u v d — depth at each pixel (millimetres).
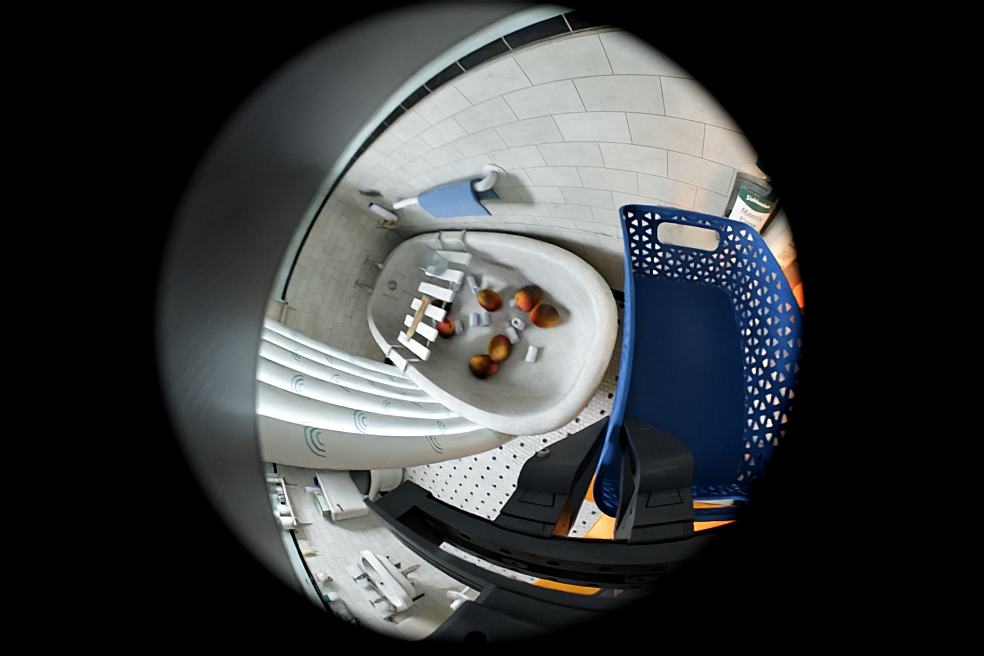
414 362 1042
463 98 273
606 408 901
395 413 598
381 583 449
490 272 1265
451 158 530
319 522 770
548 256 718
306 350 534
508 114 296
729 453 59
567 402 555
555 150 358
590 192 443
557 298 1025
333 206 1150
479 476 1179
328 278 1325
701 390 118
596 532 221
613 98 145
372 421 423
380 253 1595
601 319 559
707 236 214
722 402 93
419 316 1090
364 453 285
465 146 456
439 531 58
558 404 582
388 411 576
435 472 1378
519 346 1134
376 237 1518
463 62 161
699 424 102
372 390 642
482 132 381
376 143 493
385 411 568
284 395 262
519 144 386
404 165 624
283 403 252
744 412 66
